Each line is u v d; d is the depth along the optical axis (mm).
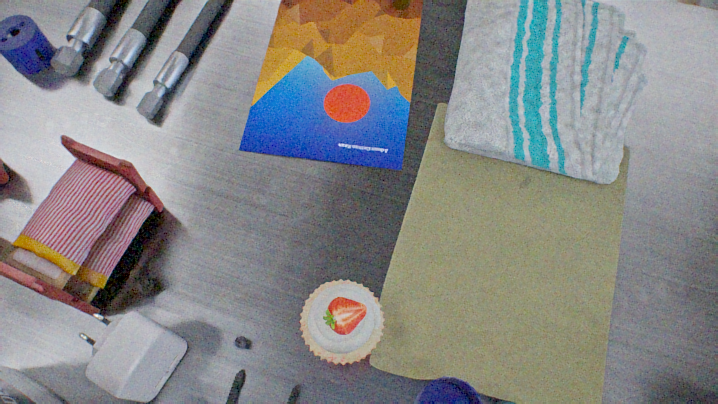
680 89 555
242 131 545
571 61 533
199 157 533
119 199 441
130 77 578
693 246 483
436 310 462
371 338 414
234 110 556
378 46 587
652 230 490
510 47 538
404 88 562
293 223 501
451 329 455
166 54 590
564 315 458
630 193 506
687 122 538
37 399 390
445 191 510
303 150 533
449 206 503
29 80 581
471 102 509
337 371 445
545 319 456
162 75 552
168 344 411
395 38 591
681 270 473
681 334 450
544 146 486
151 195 474
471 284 471
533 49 540
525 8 562
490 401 431
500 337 451
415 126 543
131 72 581
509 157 511
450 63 575
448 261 481
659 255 480
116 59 561
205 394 439
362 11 609
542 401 428
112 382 372
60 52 560
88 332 463
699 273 472
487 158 524
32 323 467
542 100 514
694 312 457
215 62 584
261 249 491
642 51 555
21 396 373
